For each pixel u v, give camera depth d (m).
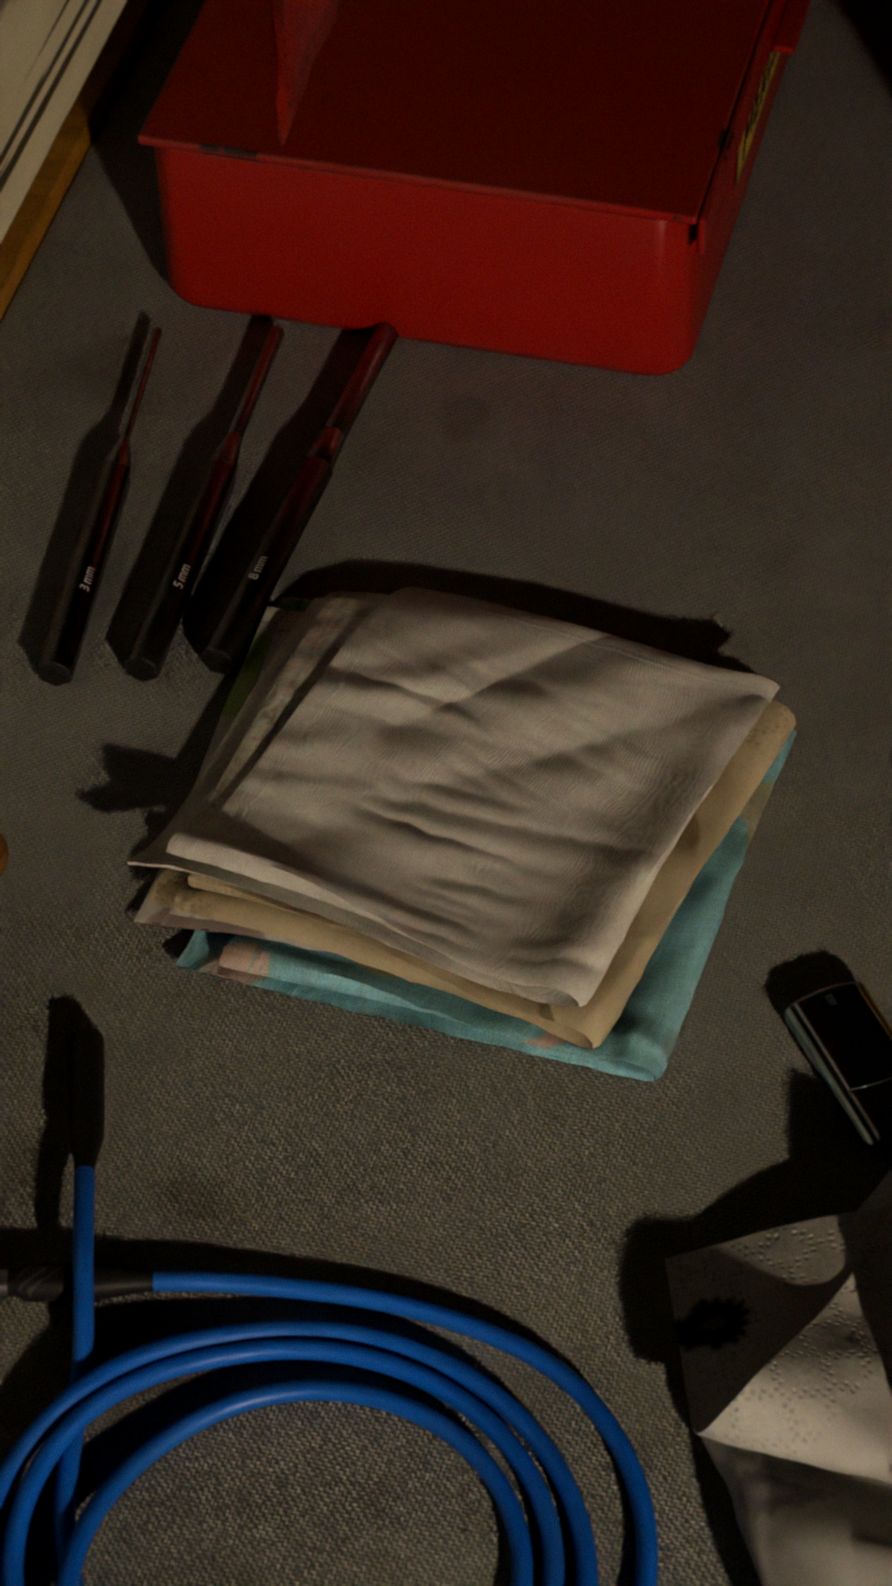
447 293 1.145
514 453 1.132
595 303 1.133
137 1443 0.899
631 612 1.085
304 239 1.144
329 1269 0.932
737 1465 0.876
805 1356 0.877
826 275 1.185
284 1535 0.881
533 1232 0.938
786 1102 0.964
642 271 1.119
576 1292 0.926
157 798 1.040
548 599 1.089
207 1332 0.911
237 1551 0.879
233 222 1.146
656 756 1.023
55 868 1.023
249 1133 0.961
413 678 1.045
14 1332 0.921
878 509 1.112
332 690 1.044
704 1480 0.889
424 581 1.096
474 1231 0.939
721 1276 0.918
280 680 1.053
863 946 0.999
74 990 0.994
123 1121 0.965
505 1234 0.938
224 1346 0.910
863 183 1.215
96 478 1.116
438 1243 0.937
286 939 0.996
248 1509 0.886
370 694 1.042
